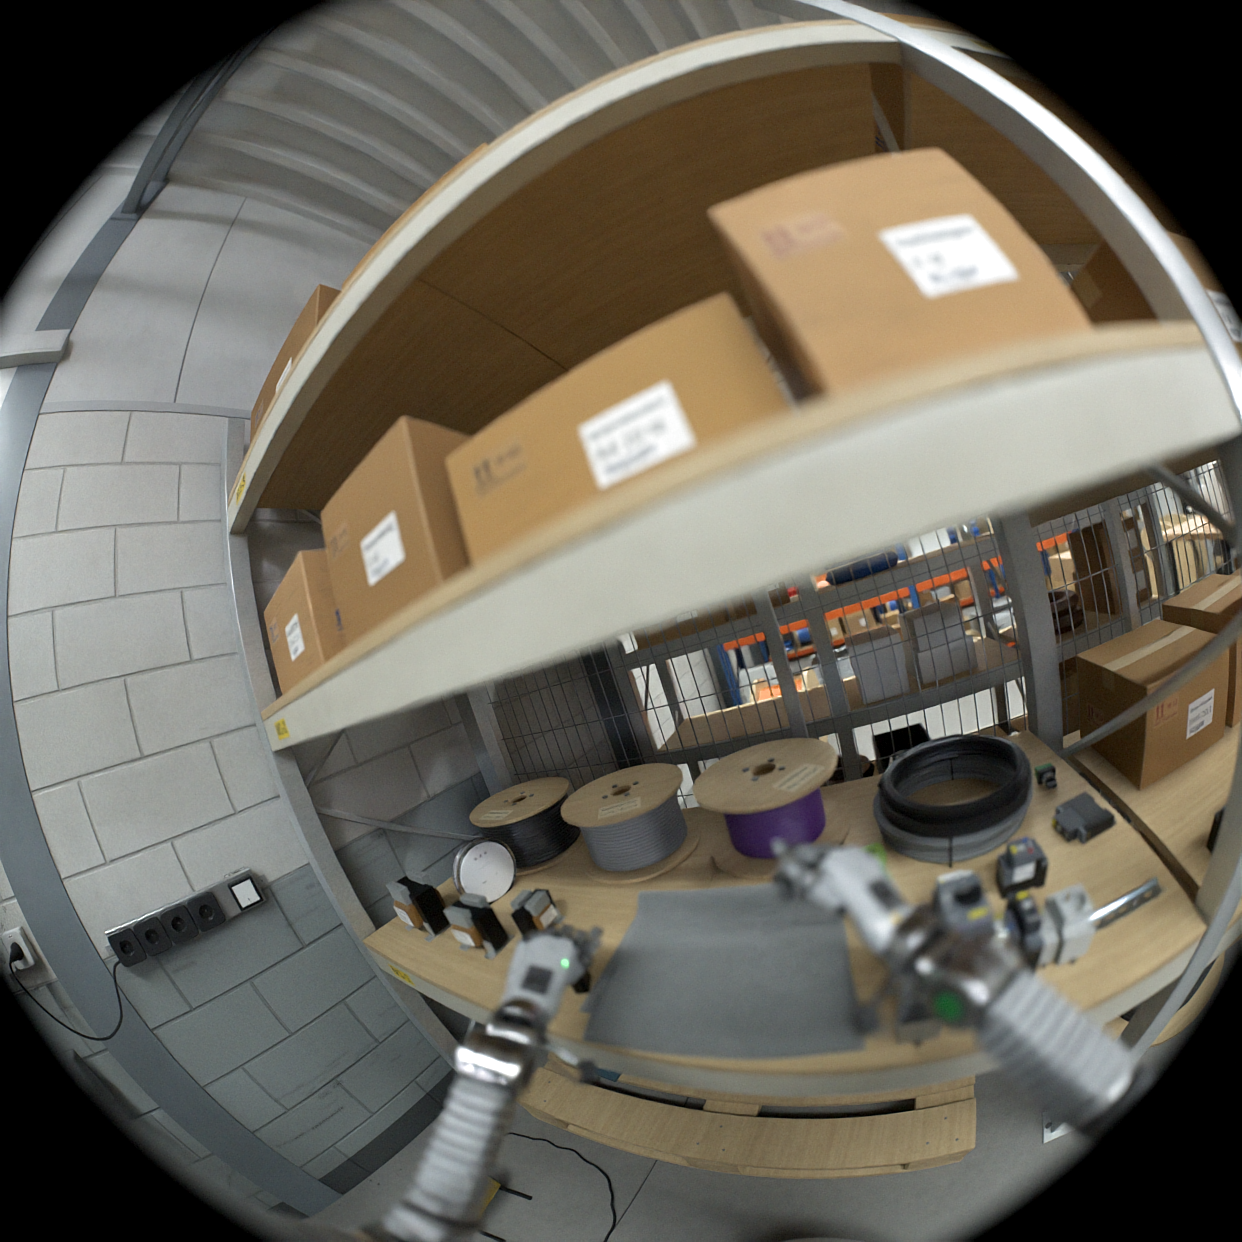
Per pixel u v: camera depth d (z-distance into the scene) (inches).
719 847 32.84
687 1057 13.45
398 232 13.69
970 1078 11.76
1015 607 25.73
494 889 34.75
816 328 9.40
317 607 24.47
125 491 20.41
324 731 21.68
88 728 15.06
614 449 15.31
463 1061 9.44
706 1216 9.89
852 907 11.29
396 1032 29.28
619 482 15.45
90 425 14.71
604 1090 26.60
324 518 24.20
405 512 19.70
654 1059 14.07
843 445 8.02
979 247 5.66
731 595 9.82
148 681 22.00
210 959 17.60
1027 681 25.67
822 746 31.42
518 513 17.60
